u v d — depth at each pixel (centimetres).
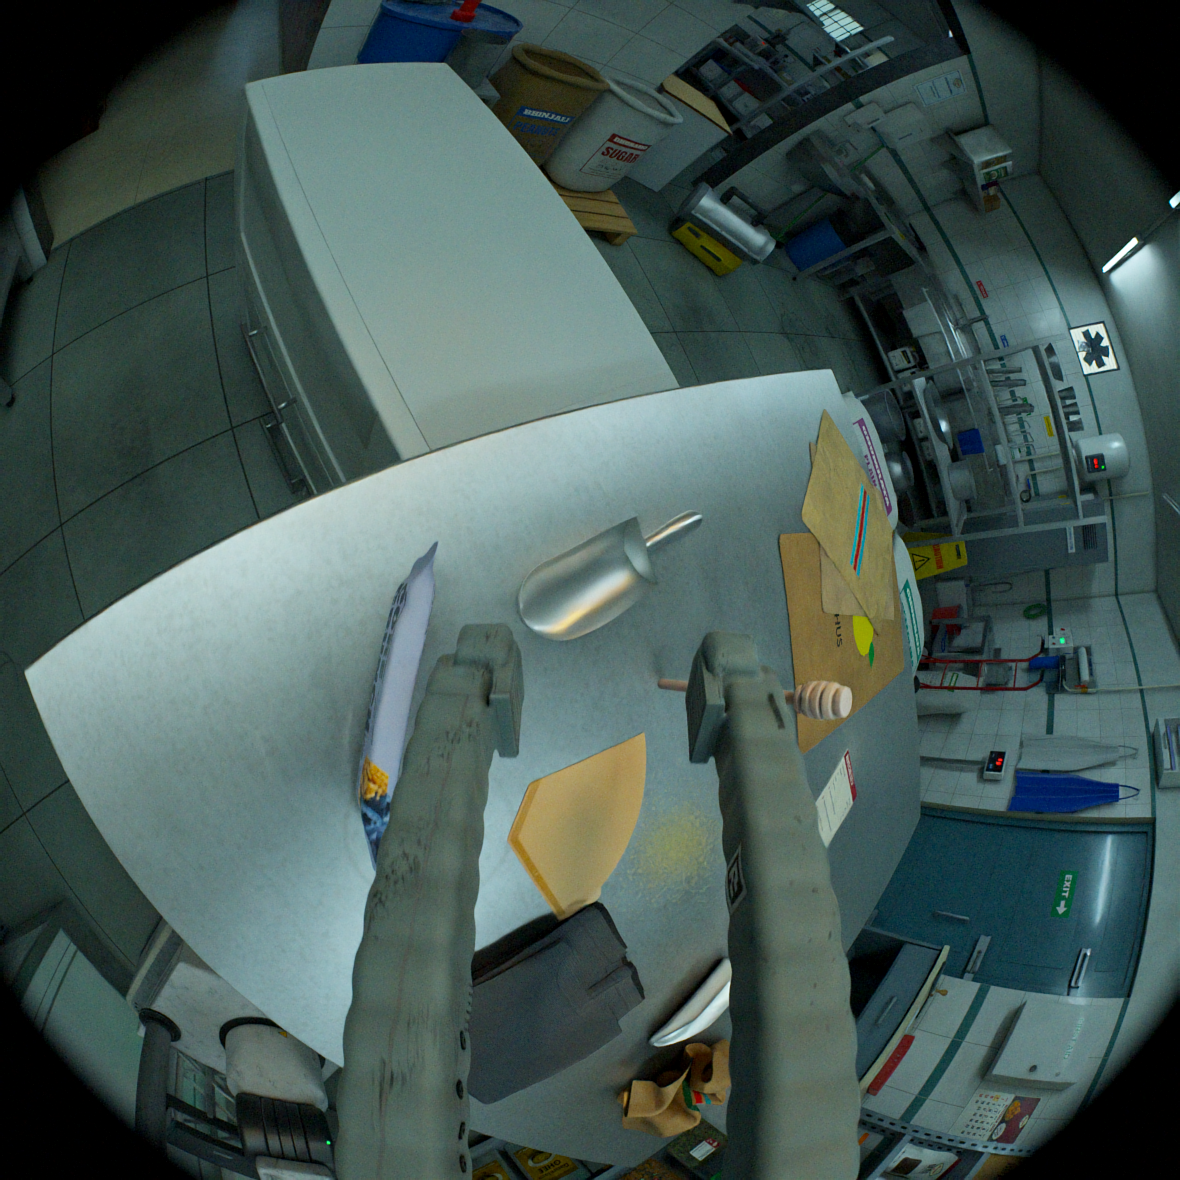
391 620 21.1
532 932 26.4
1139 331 93.7
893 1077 72.9
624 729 32.1
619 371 45.7
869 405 224.2
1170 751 84.6
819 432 53.5
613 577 32.0
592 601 30.7
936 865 170.9
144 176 40.0
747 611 41.0
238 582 18.8
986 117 70.4
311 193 25.8
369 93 26.8
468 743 14.8
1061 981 58.1
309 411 51.5
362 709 22.3
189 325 67.9
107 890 44.2
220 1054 26.4
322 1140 17.2
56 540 48.8
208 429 74.8
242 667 18.6
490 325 37.3
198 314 69.0
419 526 24.9
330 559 21.9
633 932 31.3
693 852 35.5
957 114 80.3
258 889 17.0
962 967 106.5
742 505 41.8
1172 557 133.9
